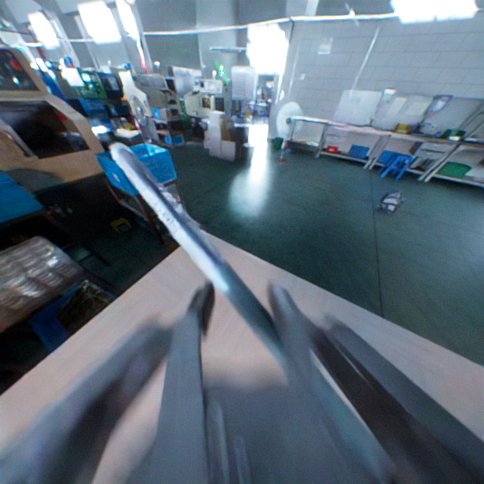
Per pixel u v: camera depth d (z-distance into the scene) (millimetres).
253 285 448
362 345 64
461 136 2928
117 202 1696
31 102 1136
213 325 367
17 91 1105
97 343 330
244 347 340
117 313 374
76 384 52
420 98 3164
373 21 2933
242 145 3660
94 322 358
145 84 3947
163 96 4071
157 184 151
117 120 5327
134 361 62
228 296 109
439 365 336
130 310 381
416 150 3302
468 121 3033
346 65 3418
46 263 589
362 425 81
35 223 1241
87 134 1229
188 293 420
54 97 1202
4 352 898
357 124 3872
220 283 111
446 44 2708
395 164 3665
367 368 55
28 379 285
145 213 1347
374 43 3070
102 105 4855
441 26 2638
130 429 251
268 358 328
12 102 1074
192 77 7063
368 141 3979
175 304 397
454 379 321
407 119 3415
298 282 464
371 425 55
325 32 3295
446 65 2824
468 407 292
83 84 4627
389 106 3435
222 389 51
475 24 2491
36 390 276
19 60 1085
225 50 7455
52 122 1382
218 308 396
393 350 352
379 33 2976
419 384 312
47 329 881
